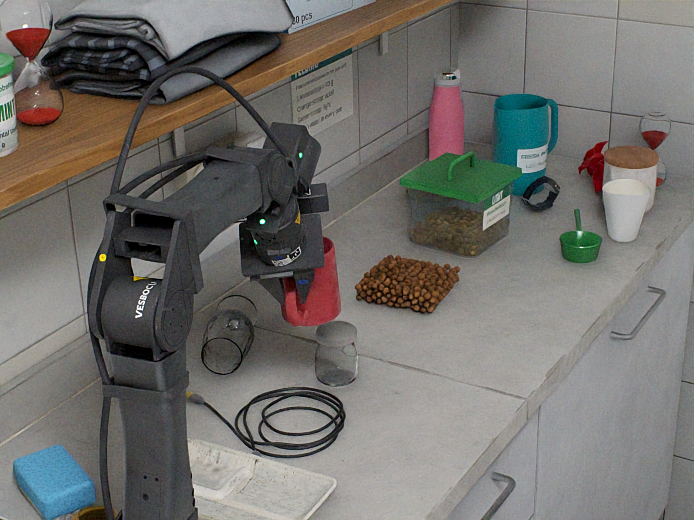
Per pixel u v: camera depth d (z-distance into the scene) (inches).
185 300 45.19
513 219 90.35
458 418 65.57
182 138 73.38
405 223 90.16
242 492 59.34
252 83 62.08
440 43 102.27
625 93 99.16
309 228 58.38
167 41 56.41
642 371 91.59
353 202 92.88
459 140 97.56
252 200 50.34
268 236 54.91
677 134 98.18
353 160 93.20
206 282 77.92
